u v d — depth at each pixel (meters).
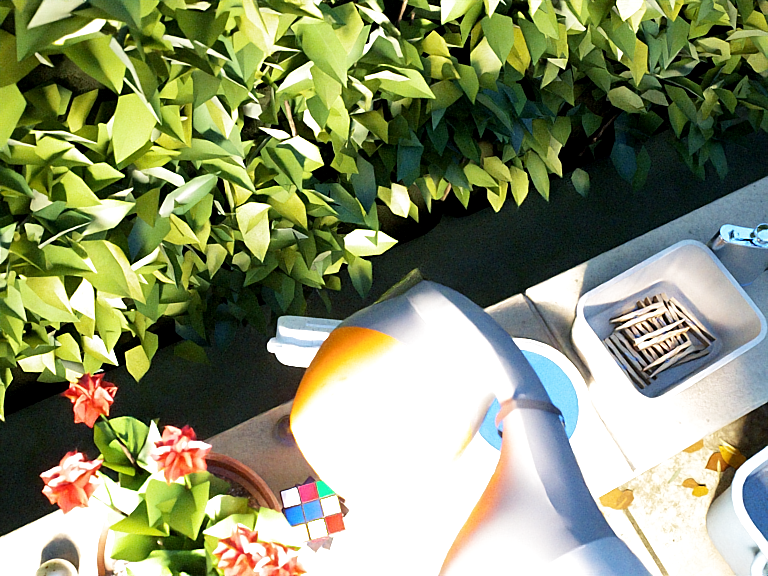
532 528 0.470
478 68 0.956
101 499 0.583
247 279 1.027
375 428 0.531
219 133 0.830
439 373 0.554
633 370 0.990
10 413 1.436
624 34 0.990
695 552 1.461
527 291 1.043
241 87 0.747
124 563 0.755
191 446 0.536
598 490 0.939
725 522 1.365
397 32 0.856
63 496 0.498
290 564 0.543
